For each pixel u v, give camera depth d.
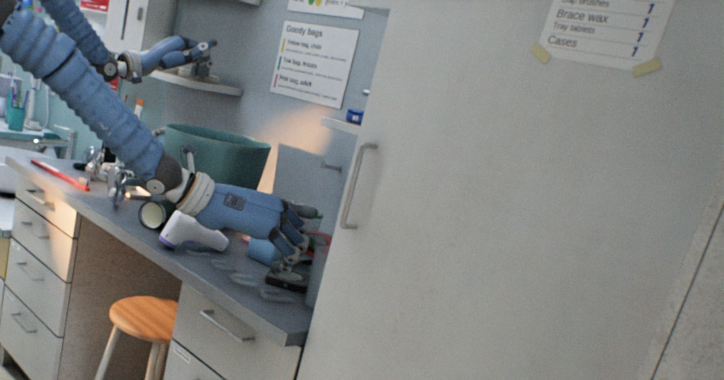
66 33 1.854
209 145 1.772
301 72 2.004
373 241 1.152
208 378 1.513
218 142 1.768
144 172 1.278
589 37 0.877
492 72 0.981
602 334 0.872
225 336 1.464
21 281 2.303
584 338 0.890
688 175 0.796
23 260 2.287
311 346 1.268
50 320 2.134
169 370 1.631
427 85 1.065
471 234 1.012
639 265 0.838
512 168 0.961
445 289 1.047
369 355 1.164
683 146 0.799
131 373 2.321
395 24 1.109
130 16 2.496
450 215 1.038
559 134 0.909
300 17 2.006
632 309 0.845
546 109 0.922
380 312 1.144
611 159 0.860
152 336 1.806
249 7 2.179
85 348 2.170
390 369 1.130
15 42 1.115
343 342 1.208
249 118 2.190
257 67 2.156
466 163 1.016
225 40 2.275
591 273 0.881
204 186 1.311
